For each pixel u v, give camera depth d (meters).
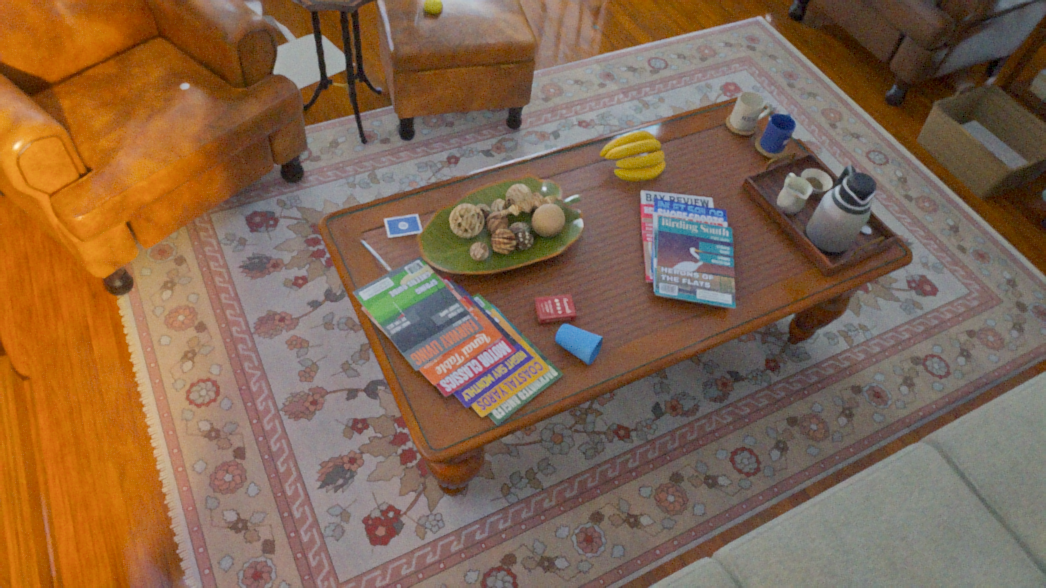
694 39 3.517
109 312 2.328
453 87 2.735
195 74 2.375
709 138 2.326
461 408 1.683
